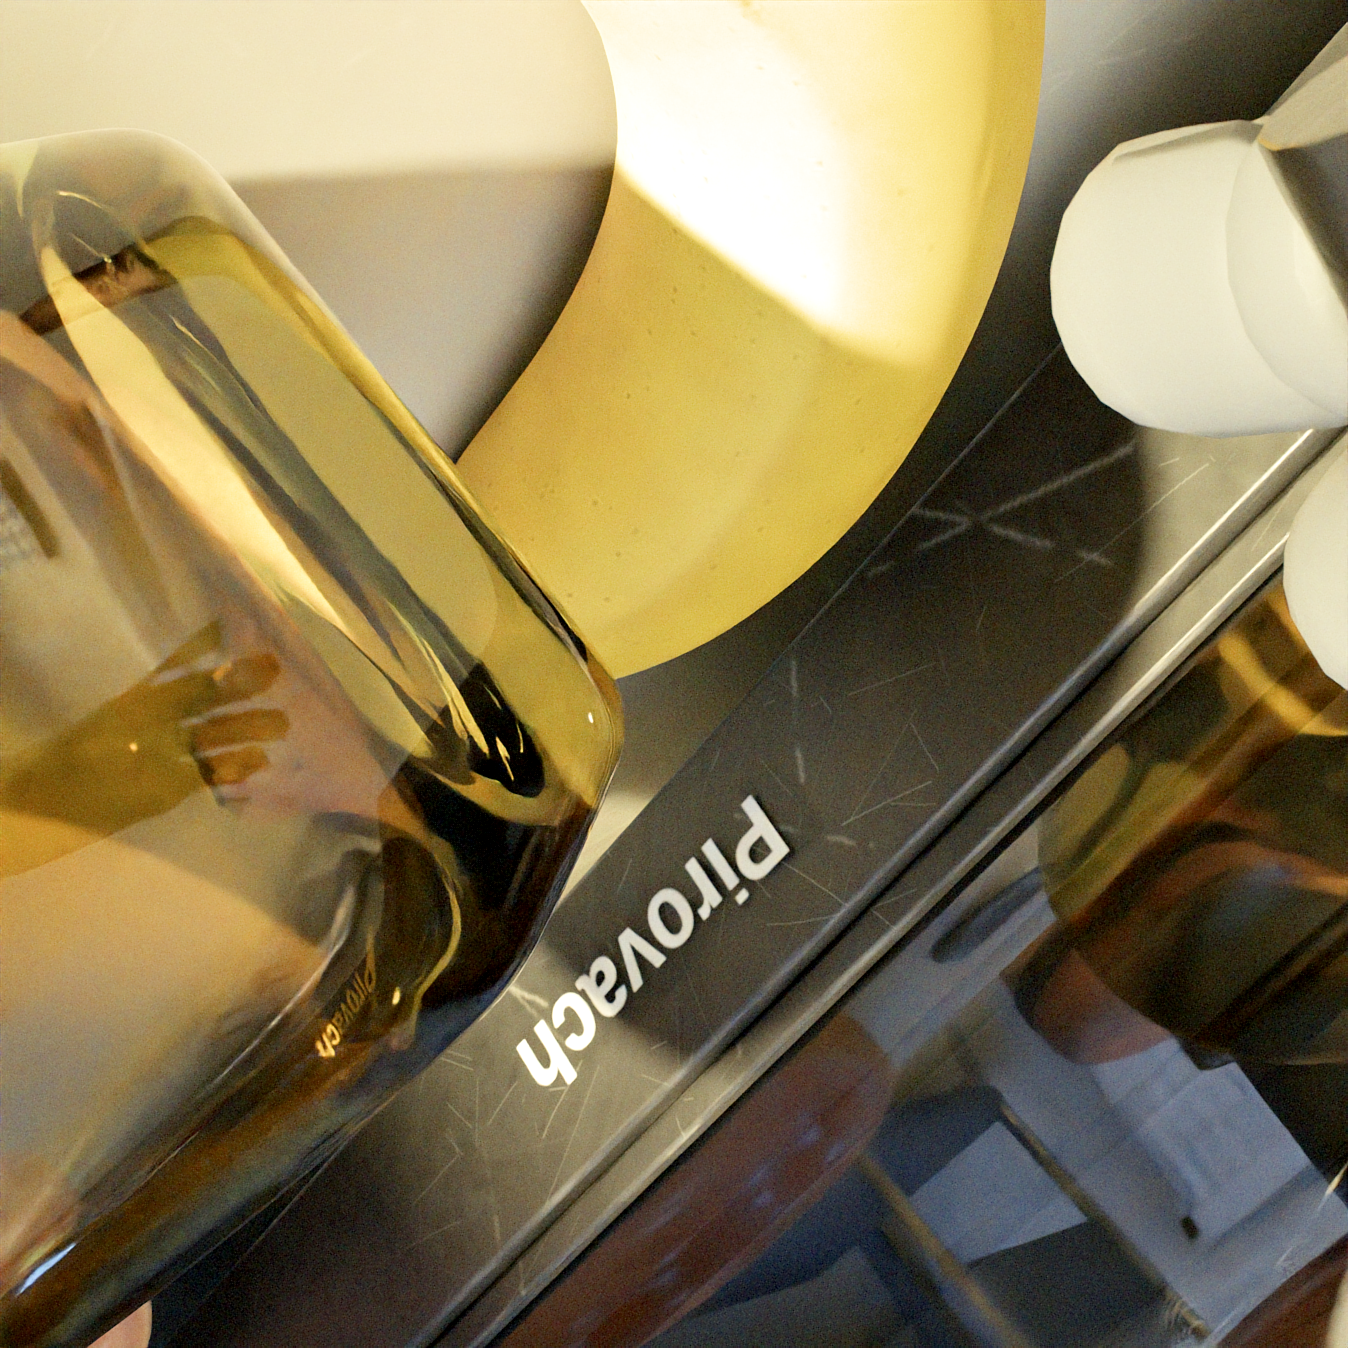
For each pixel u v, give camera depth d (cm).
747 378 20.4
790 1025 27.7
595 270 21.6
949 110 17.7
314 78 18.9
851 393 20.4
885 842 26.4
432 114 20.1
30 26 16.9
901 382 20.6
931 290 19.6
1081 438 24.8
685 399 20.9
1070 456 24.9
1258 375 7.2
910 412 21.3
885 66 16.9
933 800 26.0
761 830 27.4
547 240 22.4
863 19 16.4
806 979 27.5
